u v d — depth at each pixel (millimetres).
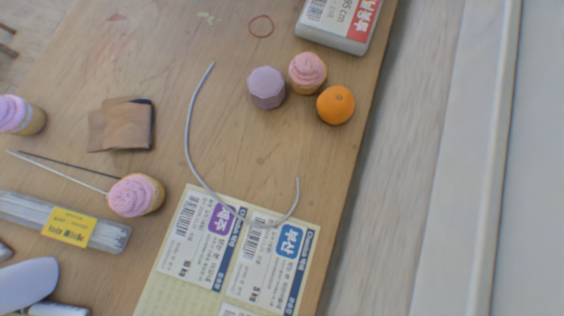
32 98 350
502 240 105
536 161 102
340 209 316
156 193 289
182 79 360
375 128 353
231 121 344
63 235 289
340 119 309
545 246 88
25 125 315
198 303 287
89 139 299
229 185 322
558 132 97
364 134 405
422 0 328
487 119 125
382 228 225
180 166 328
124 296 289
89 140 299
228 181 323
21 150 331
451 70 194
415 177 196
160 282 292
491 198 110
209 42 376
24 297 253
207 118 345
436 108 198
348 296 252
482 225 108
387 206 230
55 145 333
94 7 390
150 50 372
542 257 88
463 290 106
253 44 376
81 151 332
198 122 344
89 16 386
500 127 119
